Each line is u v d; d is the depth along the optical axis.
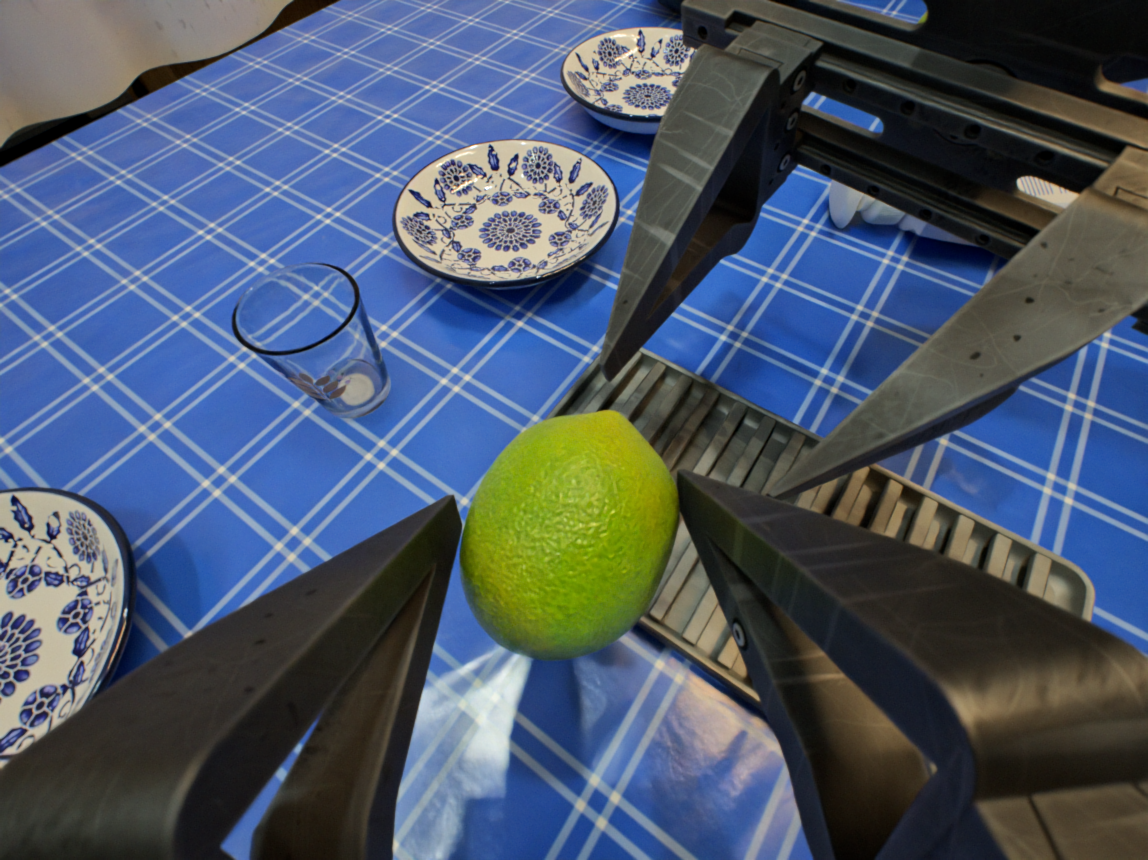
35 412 0.243
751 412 0.225
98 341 0.265
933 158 0.138
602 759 0.167
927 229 0.269
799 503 0.198
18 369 0.256
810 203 0.308
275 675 0.054
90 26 0.367
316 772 0.075
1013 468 0.217
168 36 0.400
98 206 0.322
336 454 0.228
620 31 0.367
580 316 0.266
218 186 0.330
